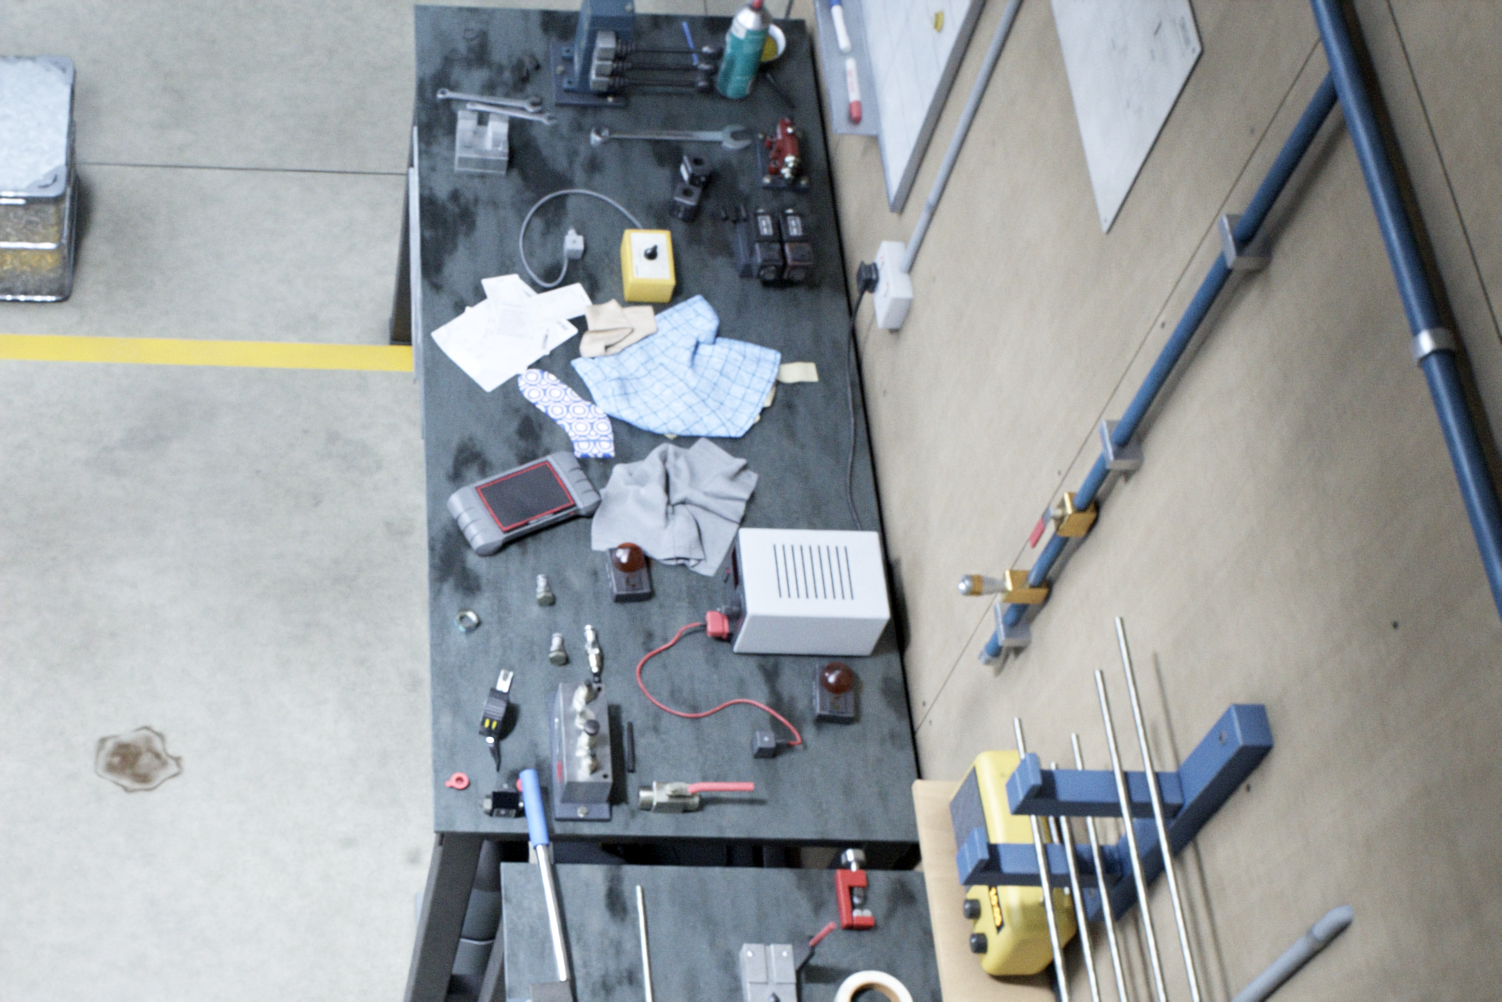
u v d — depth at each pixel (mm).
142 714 4319
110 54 5199
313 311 4843
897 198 3468
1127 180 2577
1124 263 2592
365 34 5273
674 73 4002
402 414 4715
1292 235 2172
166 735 4299
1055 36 2836
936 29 3275
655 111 3953
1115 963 2403
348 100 5163
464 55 3999
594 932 3147
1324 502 2095
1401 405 1958
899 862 3431
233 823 4211
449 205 3818
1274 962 2148
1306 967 2109
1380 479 1991
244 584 4481
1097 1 2683
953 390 3218
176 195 4991
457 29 4031
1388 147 1991
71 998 4018
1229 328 2308
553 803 3245
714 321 3695
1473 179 1850
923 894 3202
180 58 5204
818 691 3330
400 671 4397
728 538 3495
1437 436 1897
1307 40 2150
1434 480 1900
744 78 3927
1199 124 2394
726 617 3376
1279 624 2181
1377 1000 1976
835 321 3731
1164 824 2284
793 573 3319
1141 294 2540
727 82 3946
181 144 5069
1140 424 2535
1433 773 1891
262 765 4276
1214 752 2243
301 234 4952
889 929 3172
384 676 4389
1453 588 1866
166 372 4740
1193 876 2365
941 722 3238
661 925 3157
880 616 3290
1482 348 1830
